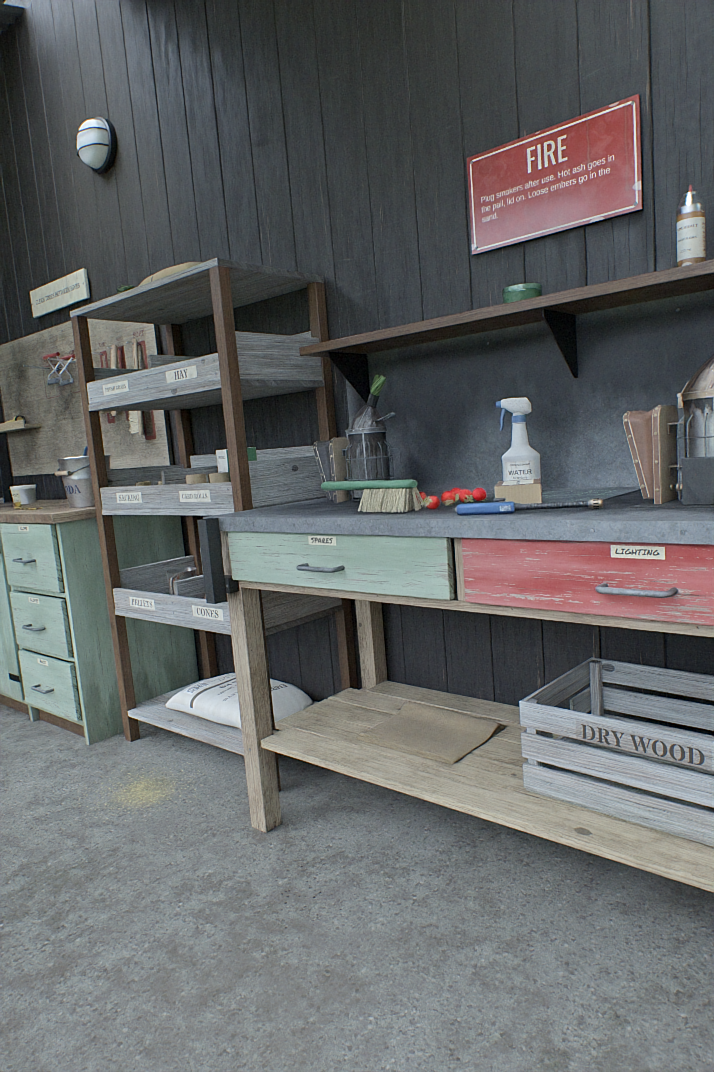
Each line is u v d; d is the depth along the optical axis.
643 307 1.644
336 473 1.960
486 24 1.795
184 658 2.955
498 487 1.439
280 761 2.379
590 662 1.713
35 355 3.478
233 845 1.893
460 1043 1.219
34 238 3.370
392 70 1.988
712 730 1.566
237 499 2.038
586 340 1.740
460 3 1.831
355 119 2.093
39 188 3.274
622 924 1.475
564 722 1.433
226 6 2.356
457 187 1.913
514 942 1.449
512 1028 1.241
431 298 2.017
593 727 1.391
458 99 1.873
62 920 1.638
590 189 1.675
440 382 2.027
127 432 3.063
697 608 1.104
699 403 1.243
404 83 1.969
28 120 3.247
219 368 2.003
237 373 2.004
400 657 2.295
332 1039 1.249
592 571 1.205
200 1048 1.253
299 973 1.412
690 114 1.533
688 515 1.145
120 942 1.547
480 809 1.470
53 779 2.384
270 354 2.099
